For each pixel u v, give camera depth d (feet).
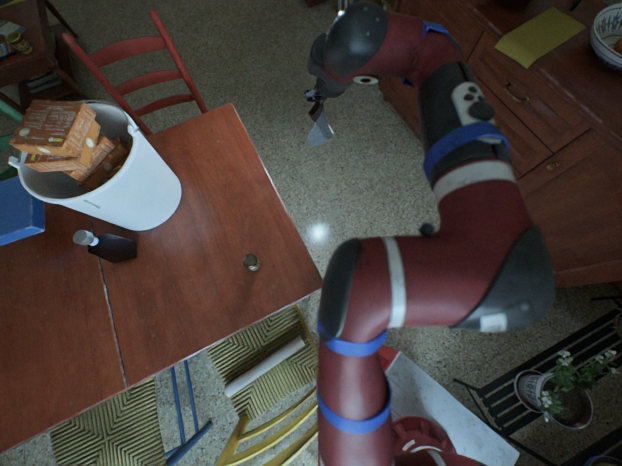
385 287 0.832
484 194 0.935
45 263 2.881
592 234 3.473
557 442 4.144
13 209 2.656
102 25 8.014
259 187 3.071
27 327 2.662
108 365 2.507
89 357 2.539
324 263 5.260
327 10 7.770
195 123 3.431
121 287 2.753
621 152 2.826
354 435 0.990
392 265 0.844
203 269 2.775
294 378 3.276
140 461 3.079
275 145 6.264
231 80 7.025
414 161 5.940
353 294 0.866
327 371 0.979
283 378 3.286
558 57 3.169
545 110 3.343
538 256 0.809
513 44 3.258
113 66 7.406
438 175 1.099
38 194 2.093
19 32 5.812
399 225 5.452
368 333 0.874
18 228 2.582
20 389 2.475
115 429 3.199
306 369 3.310
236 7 8.008
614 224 3.203
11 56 5.585
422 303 0.823
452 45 1.301
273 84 6.908
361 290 0.855
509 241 0.836
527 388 3.511
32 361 2.552
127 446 3.132
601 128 2.868
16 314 2.711
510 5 3.448
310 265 2.736
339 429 1.007
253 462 4.238
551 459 4.078
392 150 6.064
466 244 0.857
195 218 2.977
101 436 3.180
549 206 3.827
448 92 1.168
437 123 1.153
